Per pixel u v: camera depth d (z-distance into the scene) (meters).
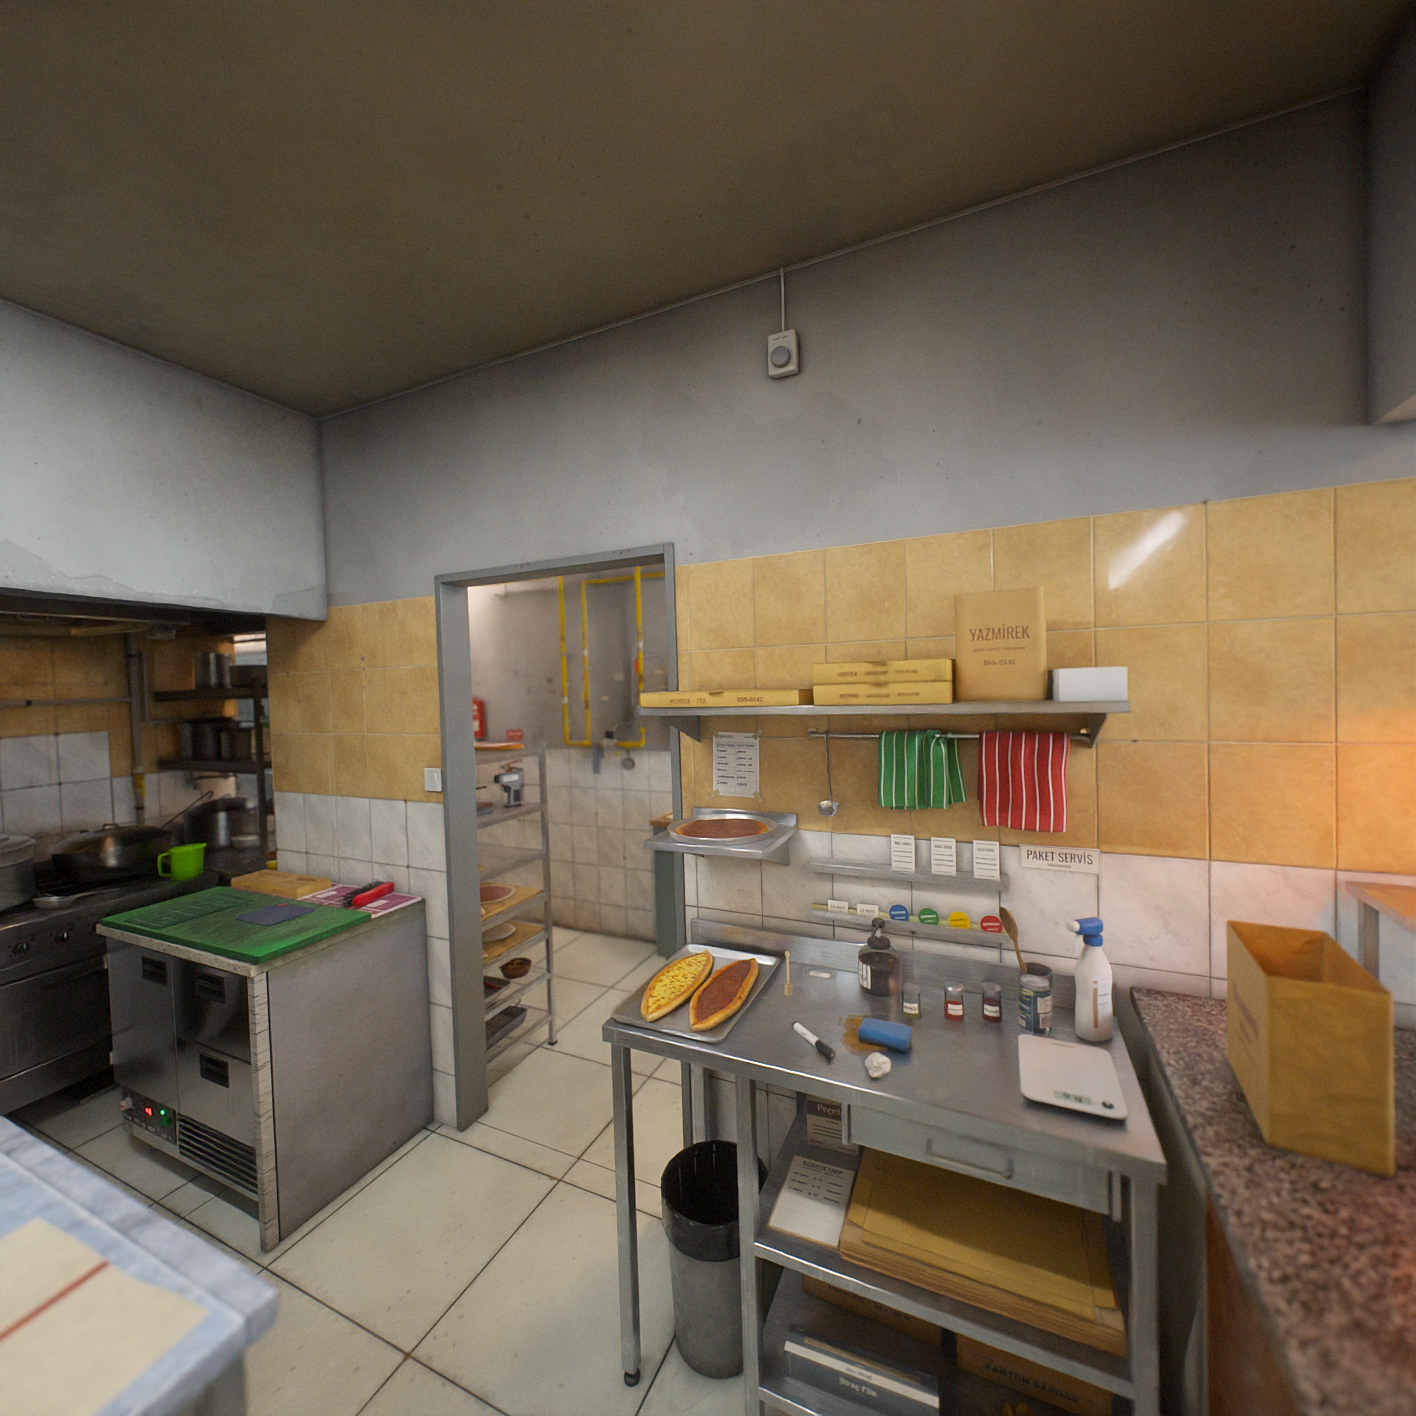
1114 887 1.448
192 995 2.002
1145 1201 1.033
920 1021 1.438
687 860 1.919
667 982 1.618
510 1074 2.707
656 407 1.910
